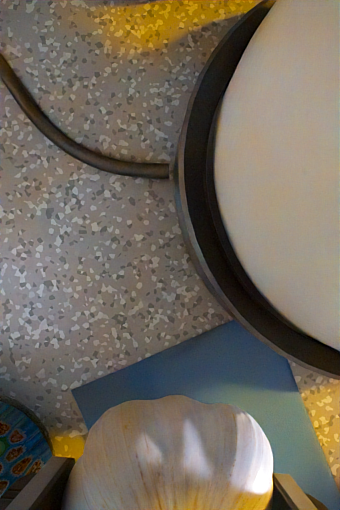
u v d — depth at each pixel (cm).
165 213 15.3
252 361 15.2
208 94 13.6
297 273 8.6
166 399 10.0
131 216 15.2
